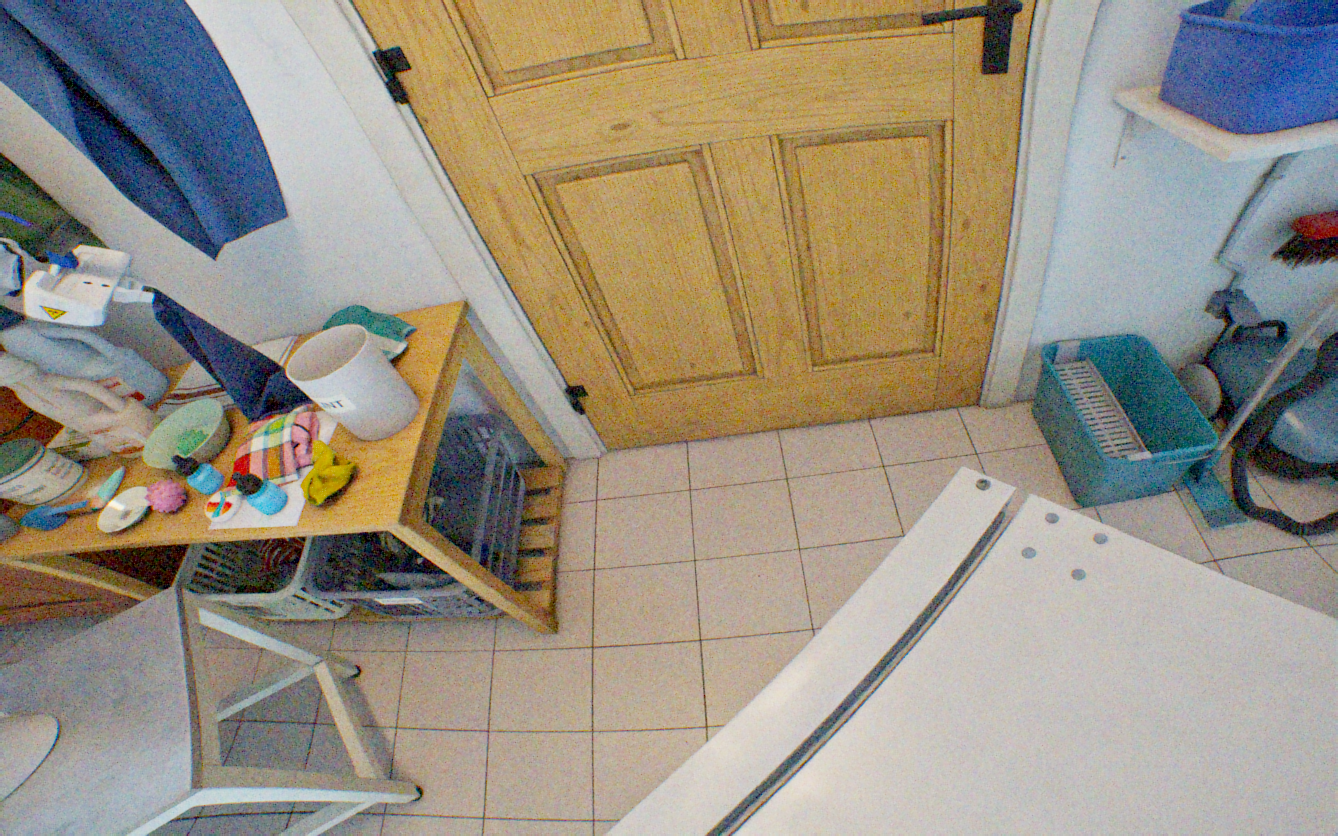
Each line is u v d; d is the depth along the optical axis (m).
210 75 0.716
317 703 1.212
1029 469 1.341
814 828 0.284
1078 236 1.047
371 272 1.067
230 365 0.901
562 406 1.399
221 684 1.273
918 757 0.301
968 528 0.395
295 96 0.763
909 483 1.377
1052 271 1.123
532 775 1.055
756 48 0.763
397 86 0.758
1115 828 0.258
